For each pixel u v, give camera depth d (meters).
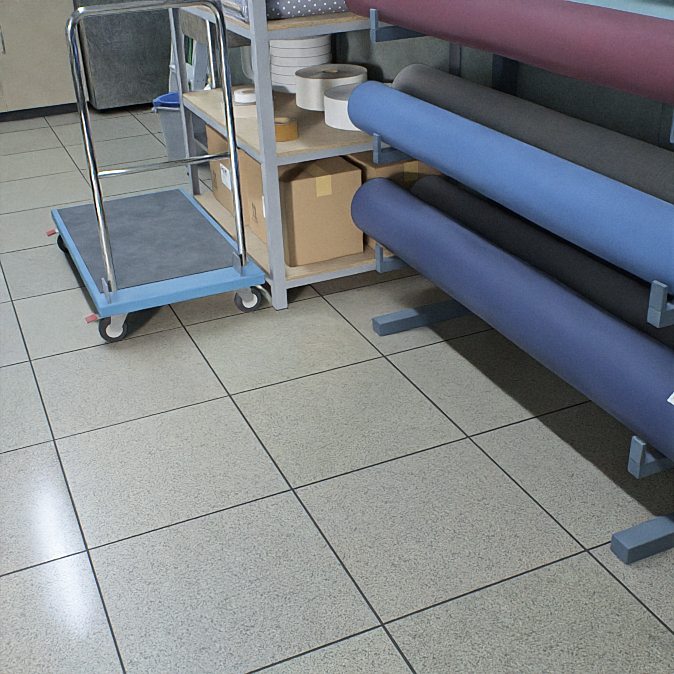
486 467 2.035
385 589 1.710
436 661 1.554
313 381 2.399
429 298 2.815
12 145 4.572
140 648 1.606
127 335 2.676
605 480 1.976
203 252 2.826
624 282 1.993
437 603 1.674
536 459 2.054
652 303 1.522
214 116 2.971
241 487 2.006
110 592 1.733
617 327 1.766
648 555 1.756
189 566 1.788
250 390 2.373
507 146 1.917
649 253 1.522
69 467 2.100
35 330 2.730
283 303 2.777
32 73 4.917
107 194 3.830
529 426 2.172
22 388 2.428
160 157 4.284
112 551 1.837
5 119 5.003
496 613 1.646
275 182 2.604
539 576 1.725
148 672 1.558
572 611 1.643
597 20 1.550
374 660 1.561
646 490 1.940
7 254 3.279
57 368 2.517
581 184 1.701
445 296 2.823
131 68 4.973
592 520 1.861
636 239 1.548
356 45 3.310
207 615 1.670
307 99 2.989
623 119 2.101
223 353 2.555
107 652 1.601
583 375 1.767
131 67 4.971
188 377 2.444
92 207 3.240
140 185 3.920
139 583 1.752
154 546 1.845
